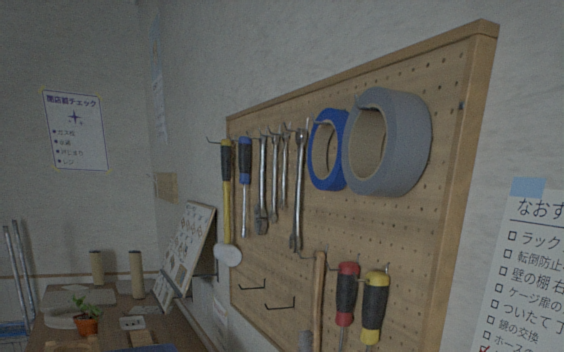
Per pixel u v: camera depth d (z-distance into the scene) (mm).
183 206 1887
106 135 2505
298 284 829
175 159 1917
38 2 2166
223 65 1140
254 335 1195
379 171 467
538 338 402
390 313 571
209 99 1302
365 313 569
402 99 442
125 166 2608
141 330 1876
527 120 385
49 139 2387
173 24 1613
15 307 2610
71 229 2598
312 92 685
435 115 457
